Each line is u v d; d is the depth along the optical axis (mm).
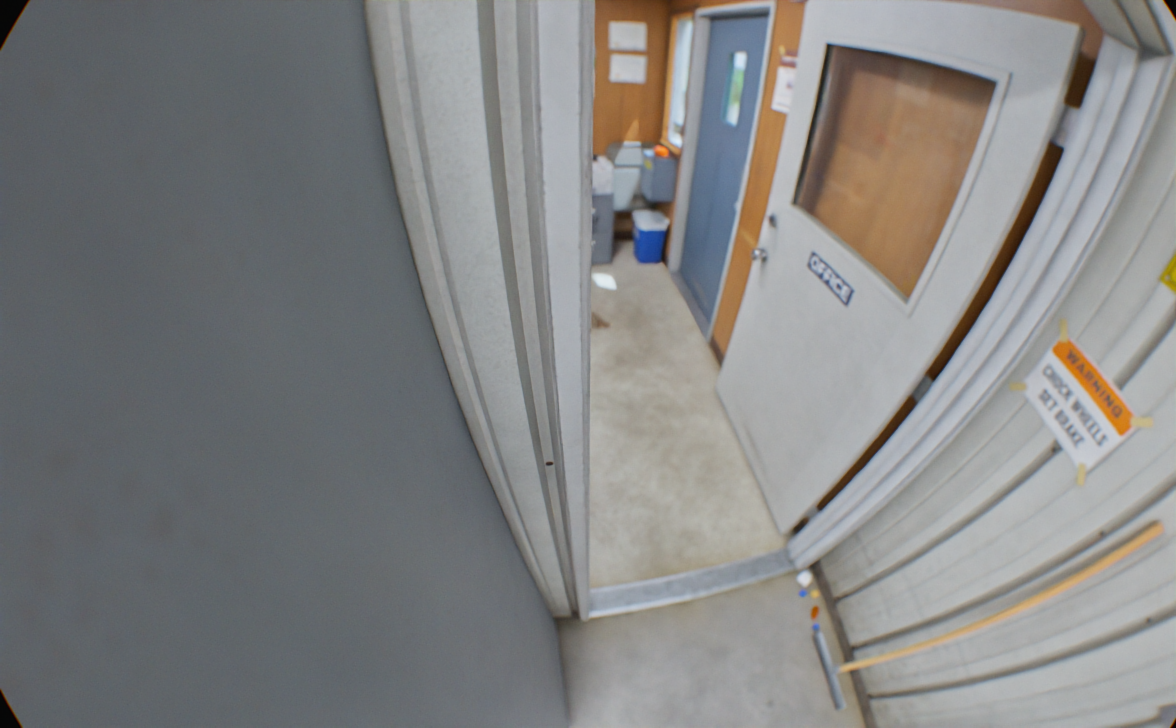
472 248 281
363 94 165
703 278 2738
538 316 356
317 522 120
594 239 3126
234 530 76
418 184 239
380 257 208
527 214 289
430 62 182
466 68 190
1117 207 293
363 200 181
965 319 747
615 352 2517
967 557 717
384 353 210
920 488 925
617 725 1084
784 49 1216
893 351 939
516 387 395
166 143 52
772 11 1177
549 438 497
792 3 1057
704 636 1330
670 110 2718
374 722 111
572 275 299
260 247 99
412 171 230
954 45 483
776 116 1419
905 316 877
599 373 2382
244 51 70
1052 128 357
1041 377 531
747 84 1675
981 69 446
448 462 322
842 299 1137
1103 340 372
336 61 130
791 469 1532
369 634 134
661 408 2194
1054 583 436
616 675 1228
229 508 76
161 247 57
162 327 59
